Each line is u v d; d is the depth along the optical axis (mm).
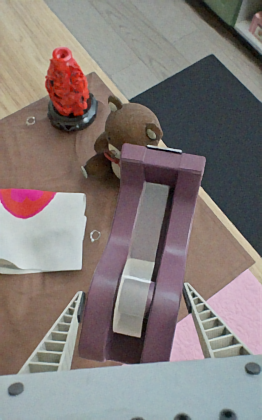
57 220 471
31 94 568
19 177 515
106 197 509
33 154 529
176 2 1936
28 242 474
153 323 253
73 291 461
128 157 284
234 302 465
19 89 571
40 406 137
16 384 146
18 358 431
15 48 600
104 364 432
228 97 1712
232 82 1745
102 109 558
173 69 1773
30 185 512
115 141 410
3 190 486
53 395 142
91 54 1787
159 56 1799
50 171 521
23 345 436
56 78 472
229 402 132
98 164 493
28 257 472
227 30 1878
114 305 261
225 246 490
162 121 1649
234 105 1696
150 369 152
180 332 449
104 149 447
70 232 466
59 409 135
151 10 1908
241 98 1713
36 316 448
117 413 131
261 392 136
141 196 310
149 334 253
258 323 457
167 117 1658
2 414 134
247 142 1627
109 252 288
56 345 209
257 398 133
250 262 484
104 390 142
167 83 1729
